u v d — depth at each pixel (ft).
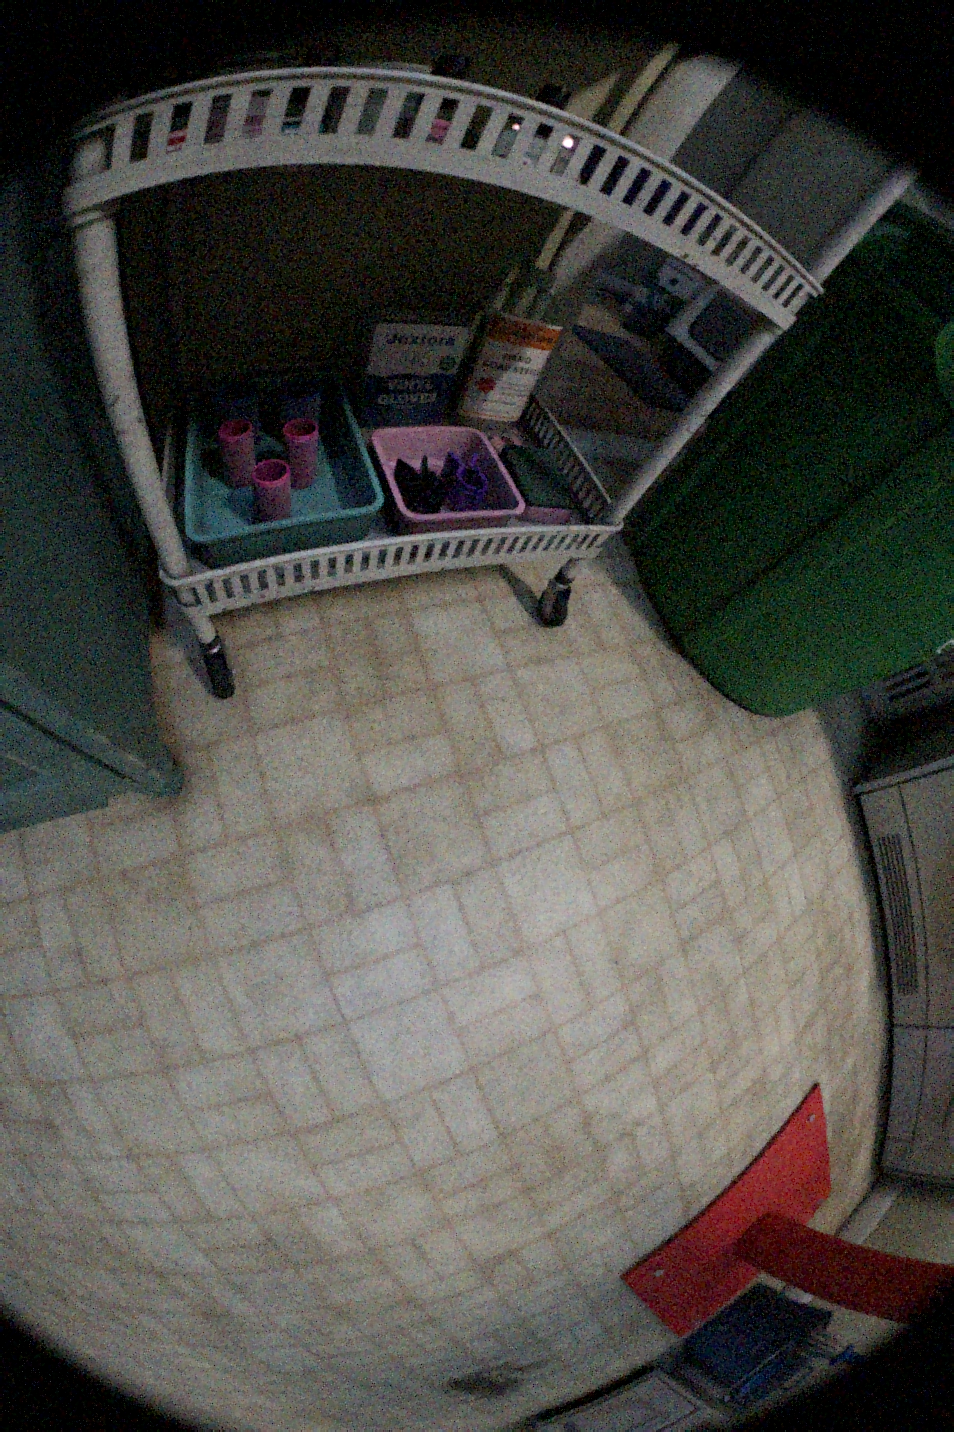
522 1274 0.988
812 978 1.791
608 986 1.488
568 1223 1.125
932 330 0.281
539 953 1.458
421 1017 1.291
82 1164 0.710
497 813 1.562
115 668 0.769
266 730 1.416
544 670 1.789
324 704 1.498
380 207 0.698
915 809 1.822
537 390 1.713
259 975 1.192
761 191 1.587
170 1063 1.005
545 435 1.519
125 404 0.429
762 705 1.978
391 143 0.178
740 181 1.665
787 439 1.099
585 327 3.285
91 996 0.983
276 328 1.060
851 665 1.446
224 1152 0.947
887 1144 1.563
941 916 1.613
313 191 0.565
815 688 1.693
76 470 0.561
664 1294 0.966
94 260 0.176
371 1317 0.758
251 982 1.178
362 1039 1.219
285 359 1.209
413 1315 0.803
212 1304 0.581
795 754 2.166
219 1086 1.032
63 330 0.347
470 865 1.483
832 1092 1.636
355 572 1.131
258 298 0.907
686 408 0.880
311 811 1.388
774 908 1.821
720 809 1.868
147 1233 0.674
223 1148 0.952
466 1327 0.806
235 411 1.030
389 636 1.639
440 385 1.280
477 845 1.510
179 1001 1.086
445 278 1.058
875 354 0.601
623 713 1.845
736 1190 1.273
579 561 1.524
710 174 1.733
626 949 1.549
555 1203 1.153
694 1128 1.384
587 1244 1.095
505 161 0.227
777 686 1.794
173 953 1.127
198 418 1.074
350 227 0.750
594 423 2.562
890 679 2.390
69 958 0.993
